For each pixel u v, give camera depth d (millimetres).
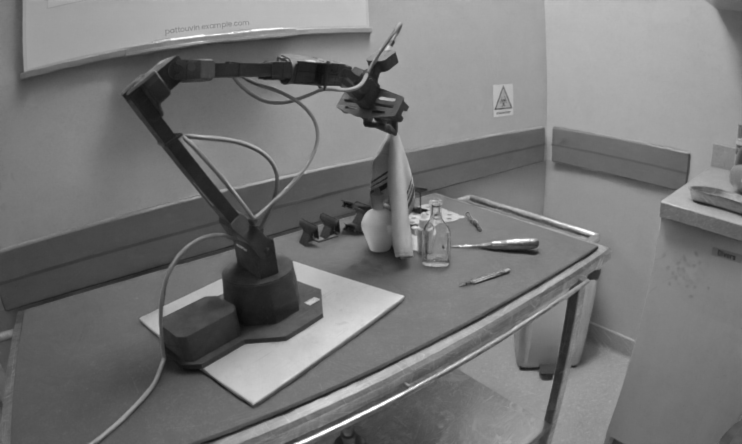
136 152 932
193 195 1045
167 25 885
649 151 1449
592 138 1642
